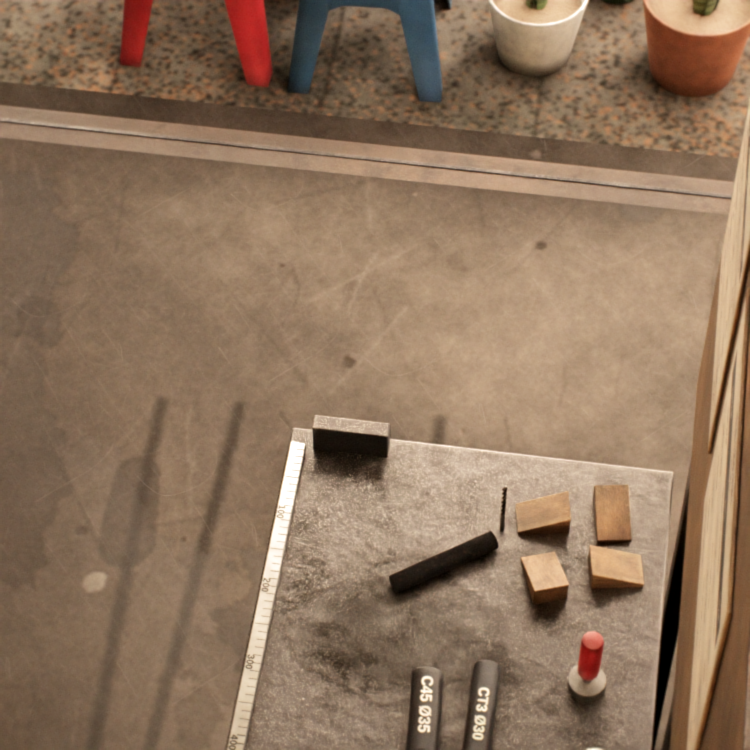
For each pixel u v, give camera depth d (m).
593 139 4.075
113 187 4.010
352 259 3.905
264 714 2.413
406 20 4.005
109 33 4.248
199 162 4.046
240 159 4.048
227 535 3.560
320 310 3.837
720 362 2.028
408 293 3.858
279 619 2.485
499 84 4.160
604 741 2.391
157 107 4.129
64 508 3.593
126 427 3.689
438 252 3.914
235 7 4.040
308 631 2.475
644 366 3.760
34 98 4.145
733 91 4.146
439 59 4.114
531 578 2.490
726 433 1.838
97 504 3.597
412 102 4.134
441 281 3.874
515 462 2.612
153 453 3.657
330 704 2.420
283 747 2.389
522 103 4.131
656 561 2.528
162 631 3.454
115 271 3.892
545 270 3.888
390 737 2.396
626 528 2.542
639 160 4.043
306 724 2.406
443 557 2.507
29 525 3.573
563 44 4.105
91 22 4.266
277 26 4.257
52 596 3.493
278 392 3.731
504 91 4.149
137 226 3.954
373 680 2.438
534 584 2.481
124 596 3.492
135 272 3.890
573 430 3.681
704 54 4.017
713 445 2.054
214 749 3.331
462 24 4.257
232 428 3.687
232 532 3.563
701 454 2.229
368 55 4.208
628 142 4.070
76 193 4.002
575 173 4.022
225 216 3.967
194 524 3.573
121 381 3.747
